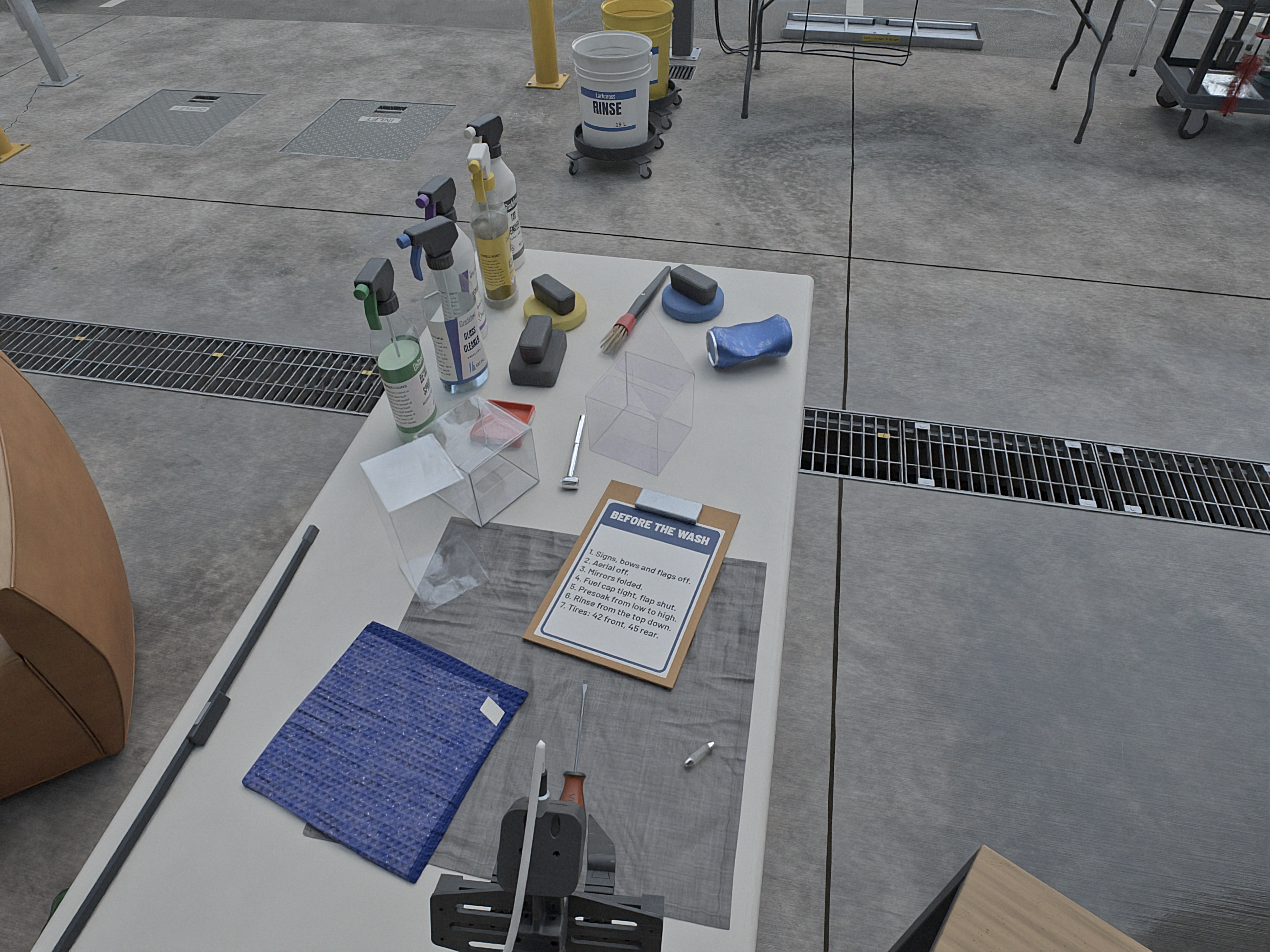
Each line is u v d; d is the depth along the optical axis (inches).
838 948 50.60
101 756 58.37
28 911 52.55
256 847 27.62
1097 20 176.76
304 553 36.53
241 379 92.85
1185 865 53.55
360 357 94.38
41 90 157.56
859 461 91.06
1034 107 142.71
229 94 153.30
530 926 18.22
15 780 55.02
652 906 20.03
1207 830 55.14
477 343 43.16
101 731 55.99
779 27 174.66
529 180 125.08
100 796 58.03
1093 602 68.75
